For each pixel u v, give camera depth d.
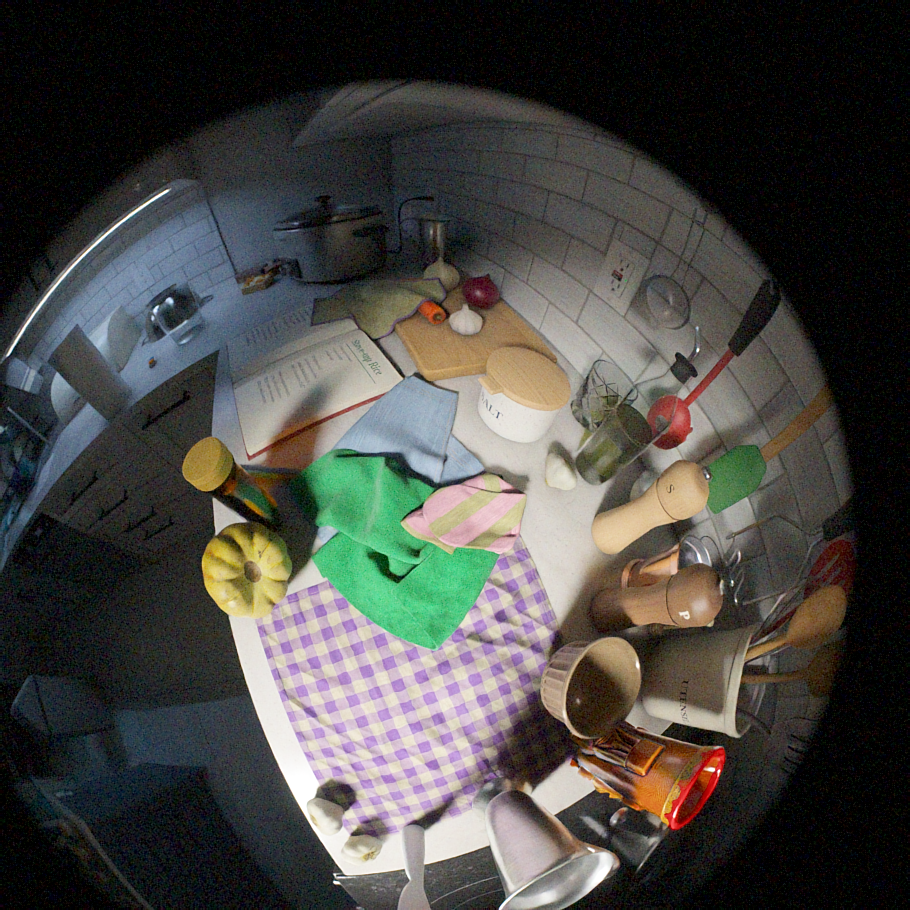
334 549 0.299
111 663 1.091
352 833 0.213
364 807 0.226
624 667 0.198
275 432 0.345
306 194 0.401
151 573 1.254
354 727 0.256
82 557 0.780
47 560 0.610
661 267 0.115
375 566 0.285
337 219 0.324
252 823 0.859
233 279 0.598
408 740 0.251
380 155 0.286
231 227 0.416
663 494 0.180
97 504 0.629
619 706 0.184
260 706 0.263
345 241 0.382
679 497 0.161
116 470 0.575
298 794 0.230
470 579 0.281
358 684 0.269
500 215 0.279
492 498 0.298
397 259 0.543
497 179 0.195
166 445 0.626
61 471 0.403
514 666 0.269
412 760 0.244
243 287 0.504
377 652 0.278
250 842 0.808
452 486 0.303
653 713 0.219
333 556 0.298
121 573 1.083
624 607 0.224
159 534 0.992
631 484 0.325
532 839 0.119
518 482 0.328
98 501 0.615
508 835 0.138
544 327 0.401
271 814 0.889
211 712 1.050
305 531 0.318
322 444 0.350
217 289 0.584
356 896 0.171
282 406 0.357
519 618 0.283
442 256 0.462
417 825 0.215
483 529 0.292
